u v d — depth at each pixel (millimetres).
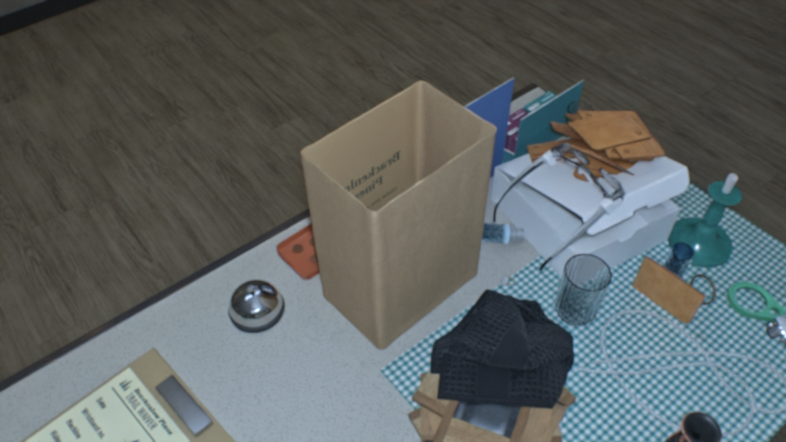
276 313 995
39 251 2293
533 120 1161
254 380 948
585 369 947
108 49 3075
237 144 2638
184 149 2623
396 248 832
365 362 965
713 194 1007
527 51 3025
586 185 1004
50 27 3203
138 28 3185
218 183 2498
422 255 892
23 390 940
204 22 3210
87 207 2426
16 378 951
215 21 3215
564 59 2983
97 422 904
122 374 951
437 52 3026
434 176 796
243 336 995
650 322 1002
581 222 1131
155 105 2803
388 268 846
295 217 1147
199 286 1056
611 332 991
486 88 2852
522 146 1190
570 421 901
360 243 822
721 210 1023
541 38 3091
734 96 2803
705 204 1157
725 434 882
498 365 878
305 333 998
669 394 925
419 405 919
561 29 3138
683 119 2709
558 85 2861
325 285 1002
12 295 2173
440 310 1022
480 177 881
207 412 913
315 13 3249
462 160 822
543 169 1071
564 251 1016
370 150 915
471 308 1017
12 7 3121
